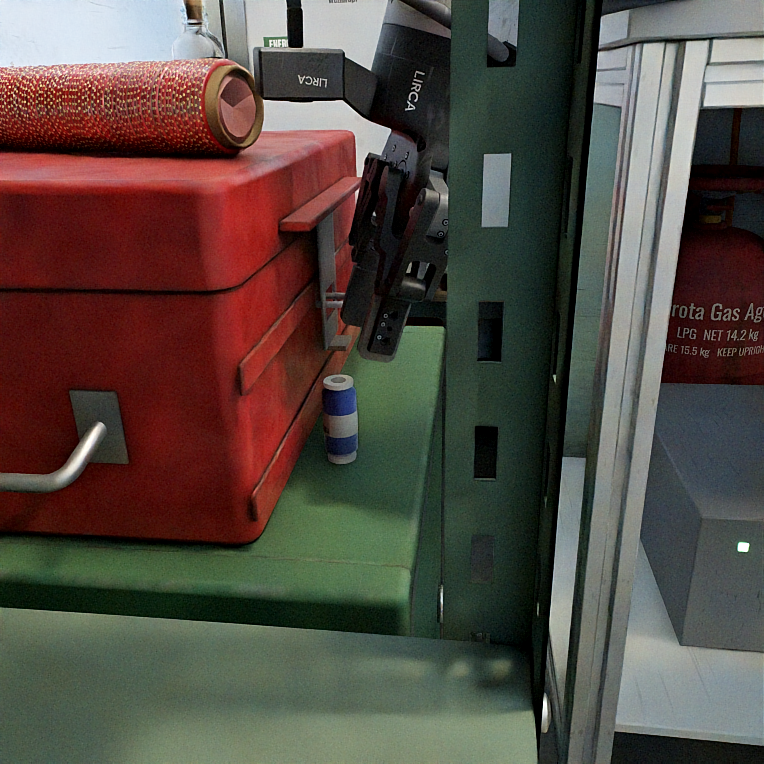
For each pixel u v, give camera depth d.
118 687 0.295
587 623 0.573
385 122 0.367
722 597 0.713
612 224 0.479
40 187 0.316
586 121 0.205
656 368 0.486
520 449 0.276
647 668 0.715
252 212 0.346
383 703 0.283
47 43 0.735
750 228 1.630
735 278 1.248
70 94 0.423
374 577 0.355
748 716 0.661
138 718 0.280
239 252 0.328
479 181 0.240
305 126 1.178
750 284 1.245
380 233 0.385
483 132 0.234
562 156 0.233
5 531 0.396
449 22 0.327
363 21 1.107
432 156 0.363
